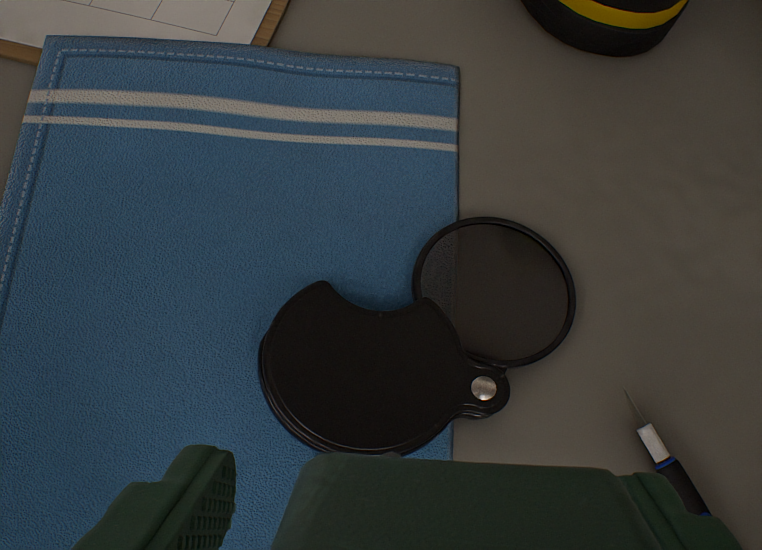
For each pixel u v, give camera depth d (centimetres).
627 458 30.3
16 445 27.6
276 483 28.4
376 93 34.9
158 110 33.2
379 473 7.5
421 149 34.3
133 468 28.0
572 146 35.5
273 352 28.7
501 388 29.8
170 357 29.7
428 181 33.7
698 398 31.6
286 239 32.0
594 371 31.6
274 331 29.1
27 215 31.0
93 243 31.0
